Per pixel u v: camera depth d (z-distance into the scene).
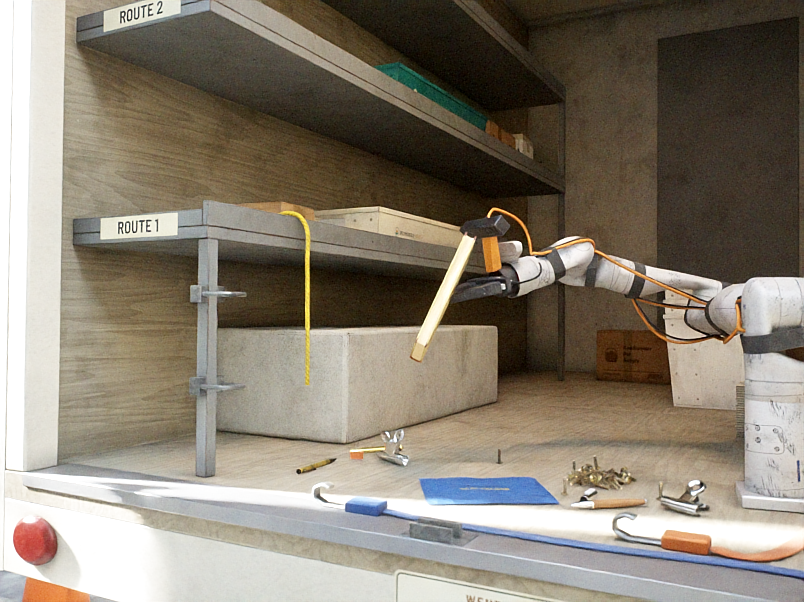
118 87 1.563
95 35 1.444
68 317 1.455
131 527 1.188
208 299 1.300
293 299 2.098
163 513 1.156
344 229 1.686
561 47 3.816
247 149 1.925
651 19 3.607
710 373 2.301
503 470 1.375
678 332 2.340
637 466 1.421
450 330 2.098
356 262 1.906
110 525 1.211
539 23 3.833
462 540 0.938
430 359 1.983
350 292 2.362
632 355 3.175
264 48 1.492
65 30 1.451
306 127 2.128
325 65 1.620
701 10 3.500
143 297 1.621
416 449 1.580
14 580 2.390
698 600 0.784
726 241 3.423
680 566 0.852
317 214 1.981
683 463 1.453
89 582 1.232
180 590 1.136
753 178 3.375
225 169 1.852
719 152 3.445
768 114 3.351
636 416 2.117
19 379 1.328
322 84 1.725
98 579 1.222
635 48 3.640
